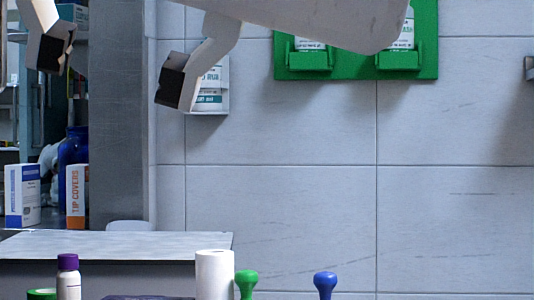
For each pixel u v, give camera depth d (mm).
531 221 2469
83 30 2638
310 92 2529
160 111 2579
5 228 2538
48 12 415
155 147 2567
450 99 2486
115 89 2438
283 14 383
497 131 2474
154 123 2557
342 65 2501
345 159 2523
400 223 2510
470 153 2484
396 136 2505
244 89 2550
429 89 2492
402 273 2513
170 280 1793
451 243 2495
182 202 2578
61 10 2575
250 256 2560
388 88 2505
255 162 2551
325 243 2535
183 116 2571
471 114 2481
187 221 2578
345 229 2528
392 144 2507
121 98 2437
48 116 5571
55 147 3132
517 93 2465
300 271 2545
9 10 8488
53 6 421
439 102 2490
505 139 2472
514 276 2478
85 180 2532
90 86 2446
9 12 8489
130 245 1975
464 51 2478
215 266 1223
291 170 2541
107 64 2439
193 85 410
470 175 2485
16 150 8161
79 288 1203
